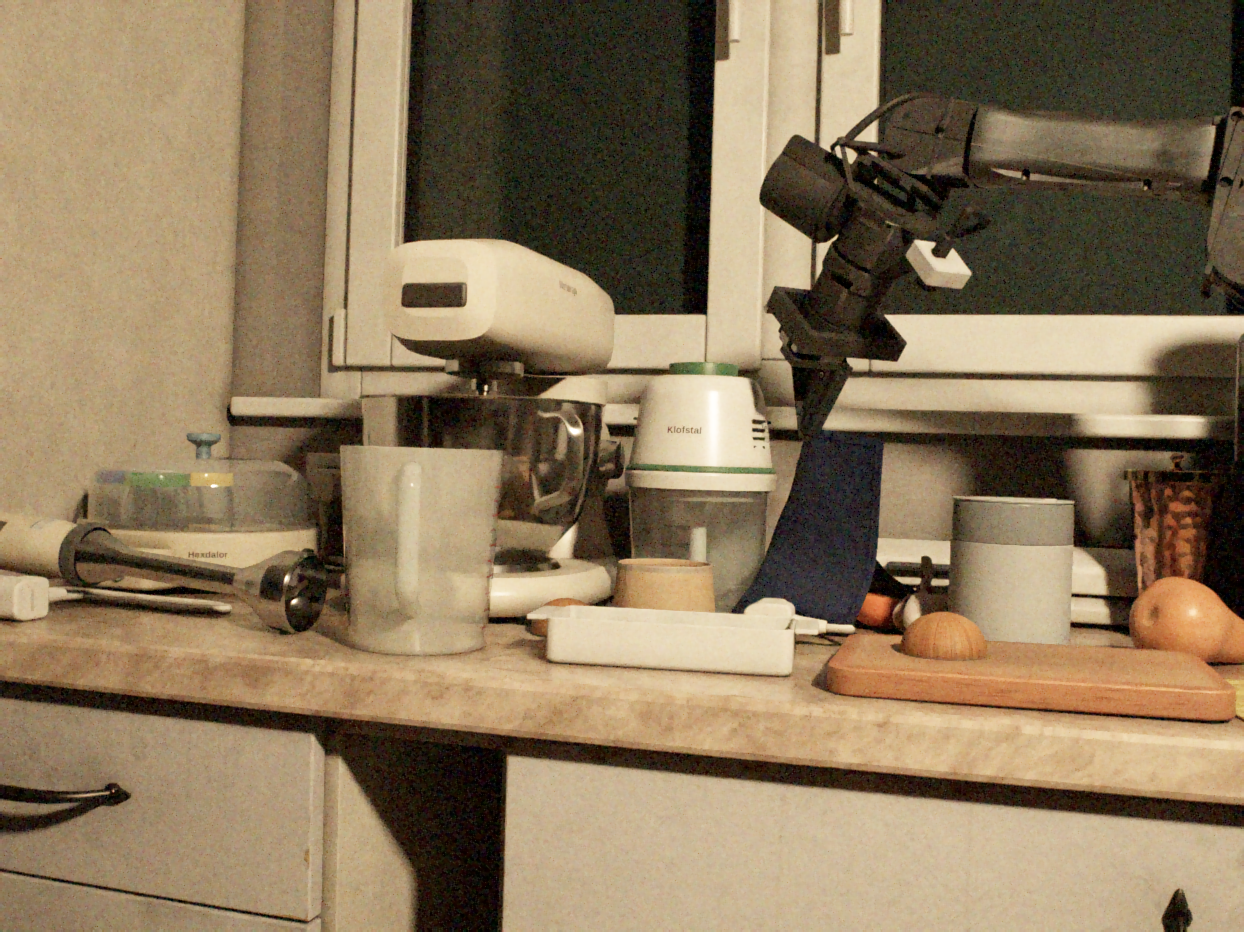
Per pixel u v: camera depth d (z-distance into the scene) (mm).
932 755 700
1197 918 678
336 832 851
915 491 1287
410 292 1010
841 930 734
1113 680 719
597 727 756
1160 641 867
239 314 1515
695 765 759
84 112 1241
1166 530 1004
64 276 1223
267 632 929
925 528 1284
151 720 871
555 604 961
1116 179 869
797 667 850
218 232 1474
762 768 747
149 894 872
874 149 934
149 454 1363
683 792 761
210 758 857
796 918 742
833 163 953
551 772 786
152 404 1365
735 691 755
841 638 996
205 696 835
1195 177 838
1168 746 665
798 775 741
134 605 1041
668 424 1036
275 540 1165
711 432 1026
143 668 849
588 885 779
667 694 747
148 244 1348
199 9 1419
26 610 937
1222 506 1203
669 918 764
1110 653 823
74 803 890
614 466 1248
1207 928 677
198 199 1433
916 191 943
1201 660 799
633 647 824
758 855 748
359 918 884
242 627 950
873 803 729
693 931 759
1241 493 1198
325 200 1612
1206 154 834
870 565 1002
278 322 1514
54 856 895
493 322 1003
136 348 1335
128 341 1322
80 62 1232
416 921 978
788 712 723
